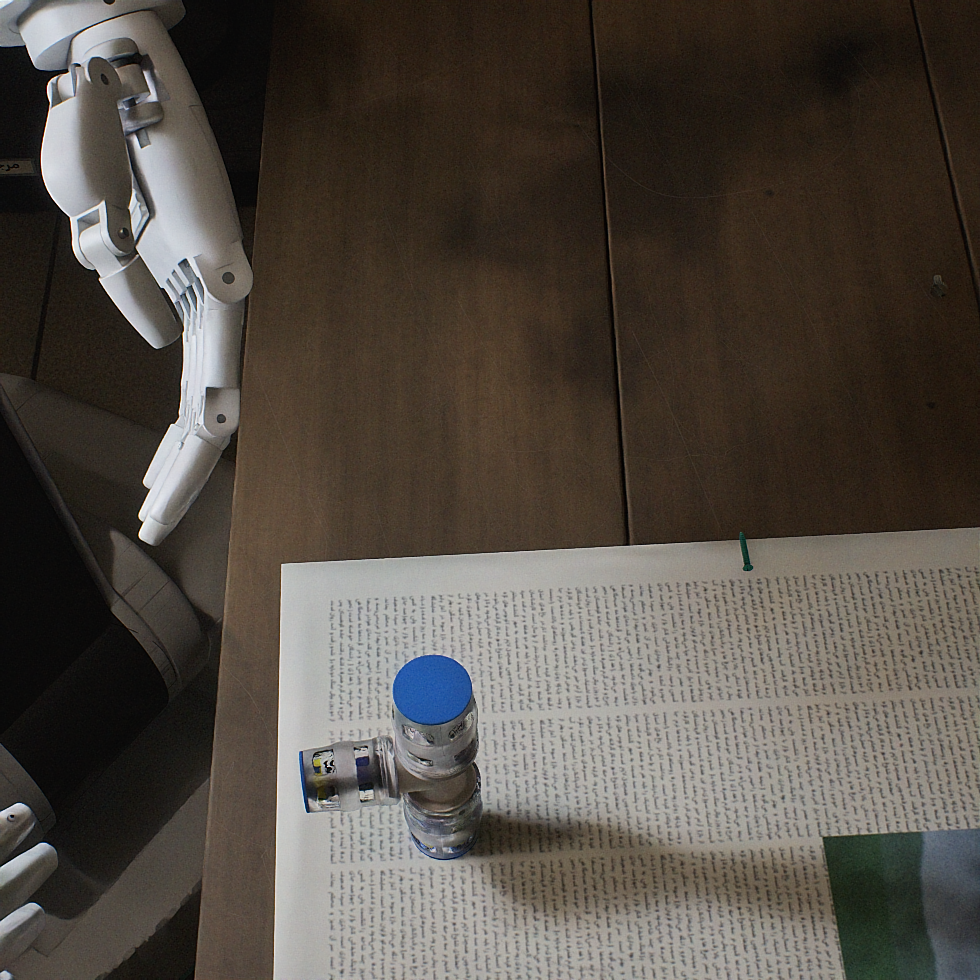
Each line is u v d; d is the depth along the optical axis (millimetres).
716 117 898
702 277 838
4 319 1989
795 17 939
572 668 720
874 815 682
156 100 592
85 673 1162
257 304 833
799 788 689
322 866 674
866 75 913
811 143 886
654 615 733
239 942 658
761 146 886
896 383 800
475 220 861
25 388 1449
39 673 1138
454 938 657
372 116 902
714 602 737
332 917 662
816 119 896
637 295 832
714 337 817
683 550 751
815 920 659
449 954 653
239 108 1957
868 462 776
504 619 734
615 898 665
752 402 795
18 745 1135
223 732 707
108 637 1172
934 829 678
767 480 771
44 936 1268
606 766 695
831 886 666
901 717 705
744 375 804
